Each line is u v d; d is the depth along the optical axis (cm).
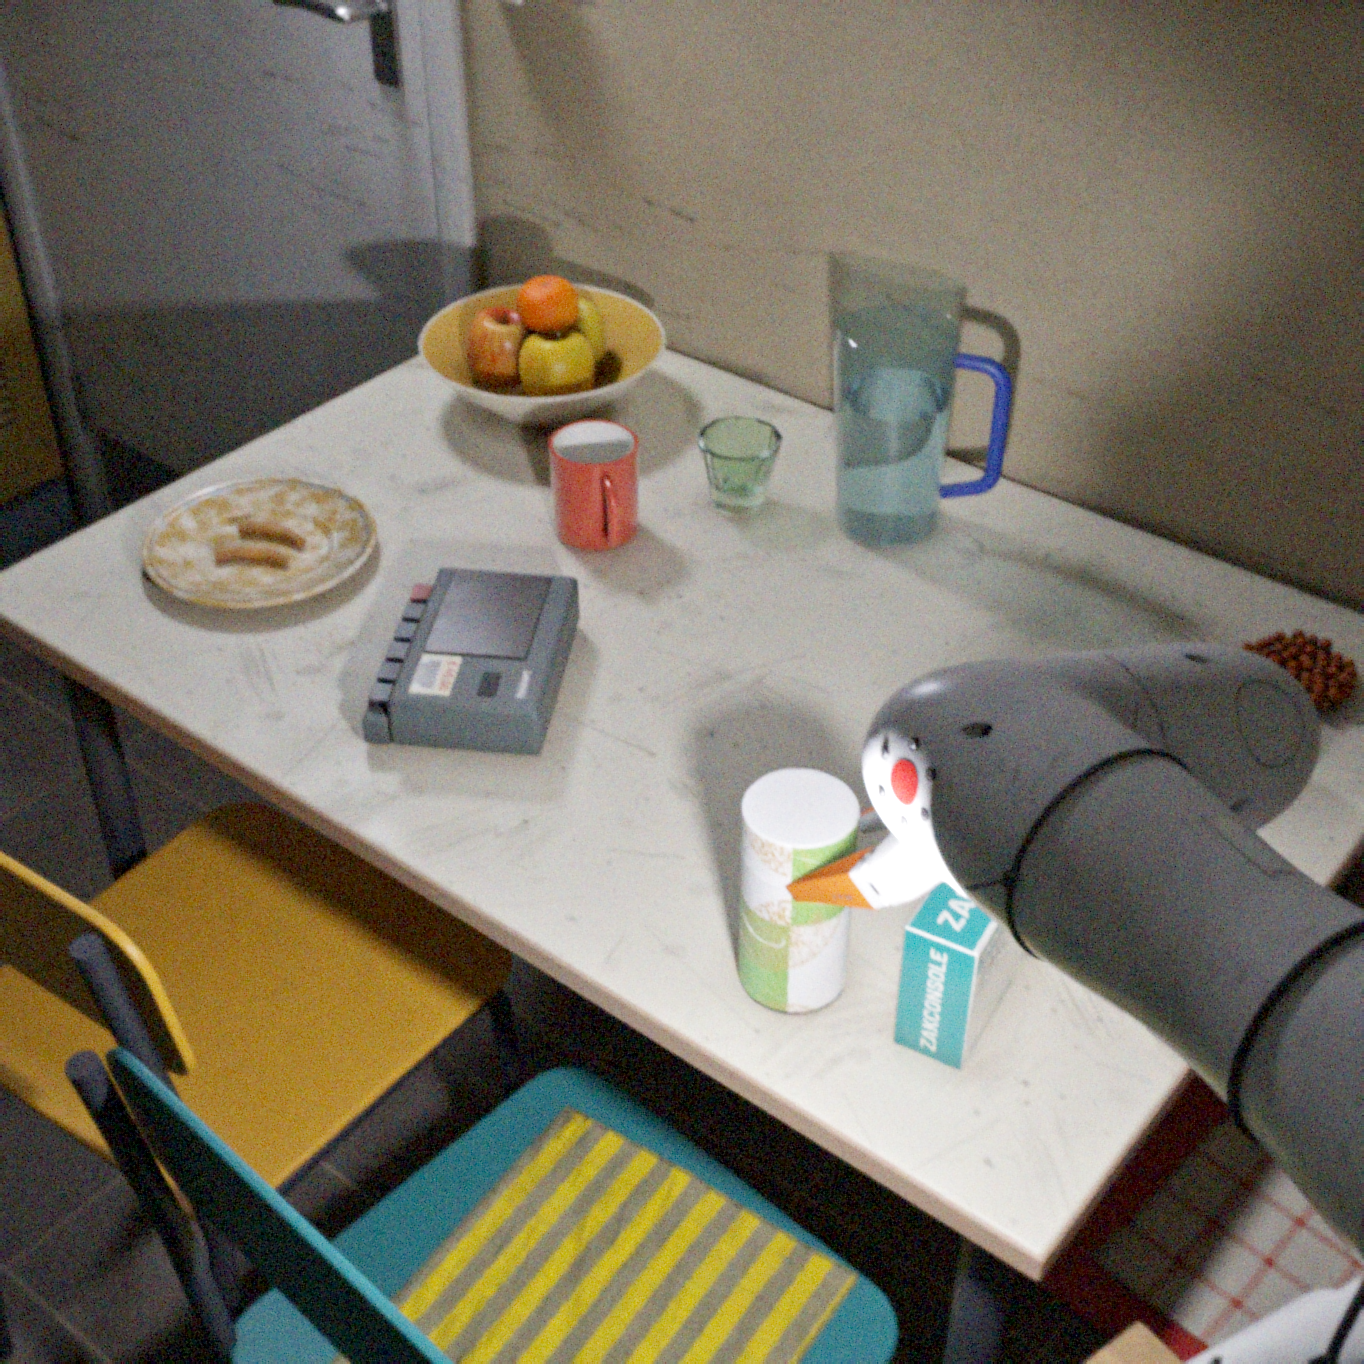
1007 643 160.1
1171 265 160.1
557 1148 153.3
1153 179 157.3
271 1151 153.4
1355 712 152.6
